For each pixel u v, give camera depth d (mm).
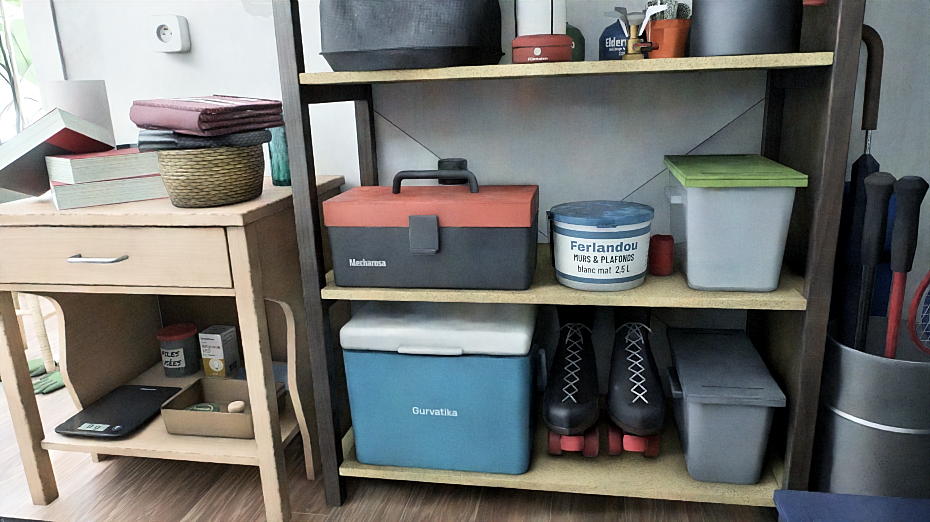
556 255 1167
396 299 1168
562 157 1431
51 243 1166
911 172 1318
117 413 1395
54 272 1182
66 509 1332
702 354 1296
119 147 1545
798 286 1113
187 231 1112
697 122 1363
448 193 1193
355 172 1523
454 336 1179
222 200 1148
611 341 1526
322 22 1055
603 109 1389
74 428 1337
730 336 1382
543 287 1157
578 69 1009
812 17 1126
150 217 1103
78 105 1313
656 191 1416
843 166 979
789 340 1231
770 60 959
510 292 1135
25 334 2195
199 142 1117
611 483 1207
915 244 934
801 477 1124
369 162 1469
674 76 1347
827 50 1052
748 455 1164
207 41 1499
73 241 1157
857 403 1055
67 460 1515
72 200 1177
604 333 1524
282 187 1352
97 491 1391
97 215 1120
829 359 1101
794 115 1220
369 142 1456
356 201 1143
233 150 1140
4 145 1206
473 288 1153
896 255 947
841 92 952
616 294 1104
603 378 1555
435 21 1016
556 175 1444
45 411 1760
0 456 1541
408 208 1128
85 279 1174
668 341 1404
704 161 1221
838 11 930
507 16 1372
